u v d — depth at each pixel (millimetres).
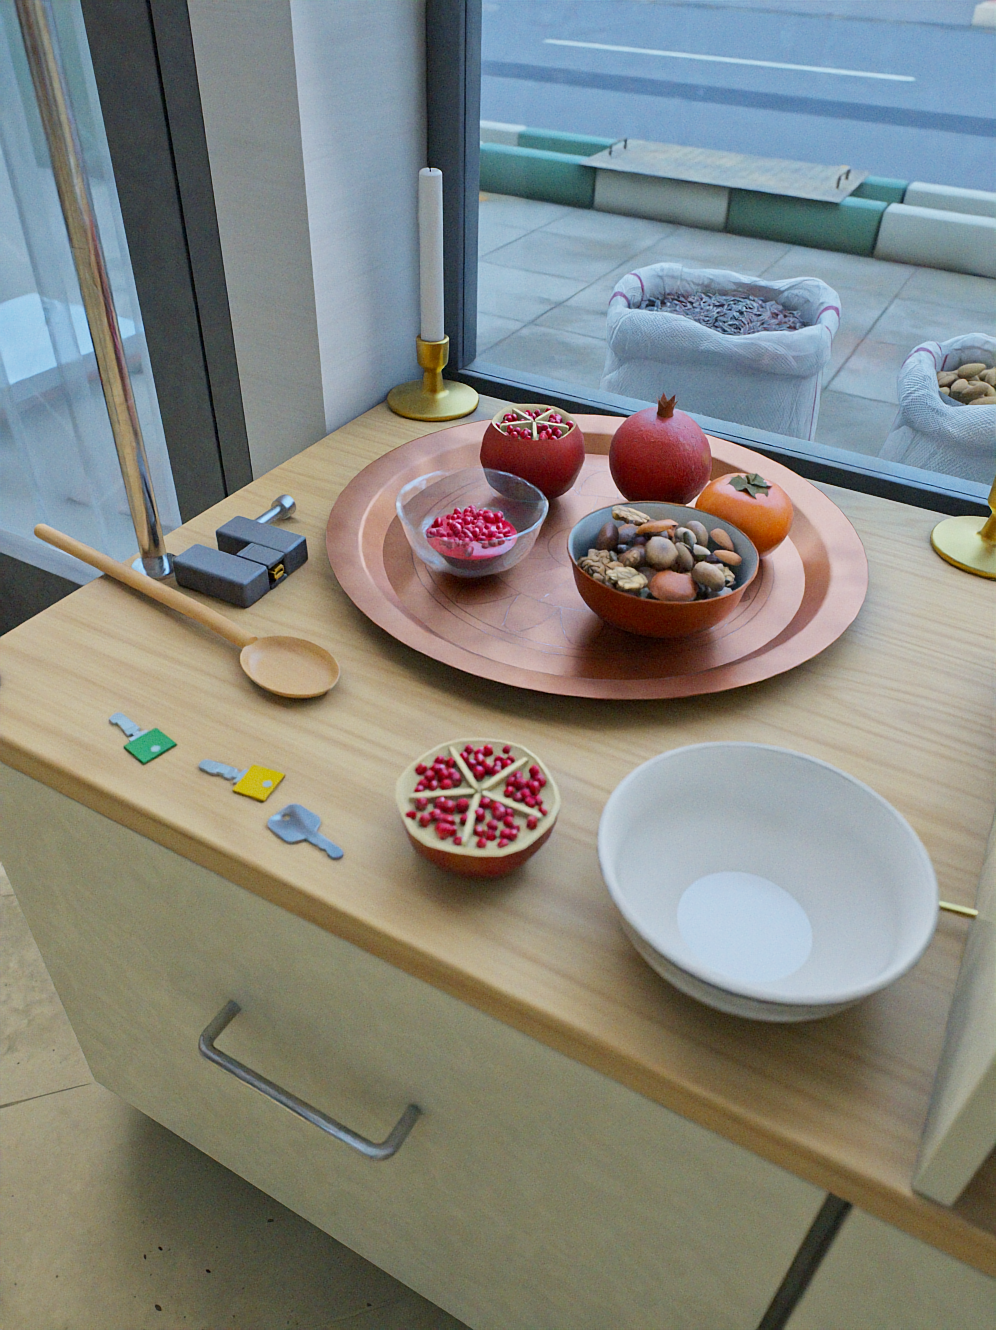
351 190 852
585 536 709
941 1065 439
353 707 628
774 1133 425
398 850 538
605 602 650
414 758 594
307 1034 618
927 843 552
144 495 698
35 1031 1023
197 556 719
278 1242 873
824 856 518
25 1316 823
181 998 692
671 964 429
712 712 634
